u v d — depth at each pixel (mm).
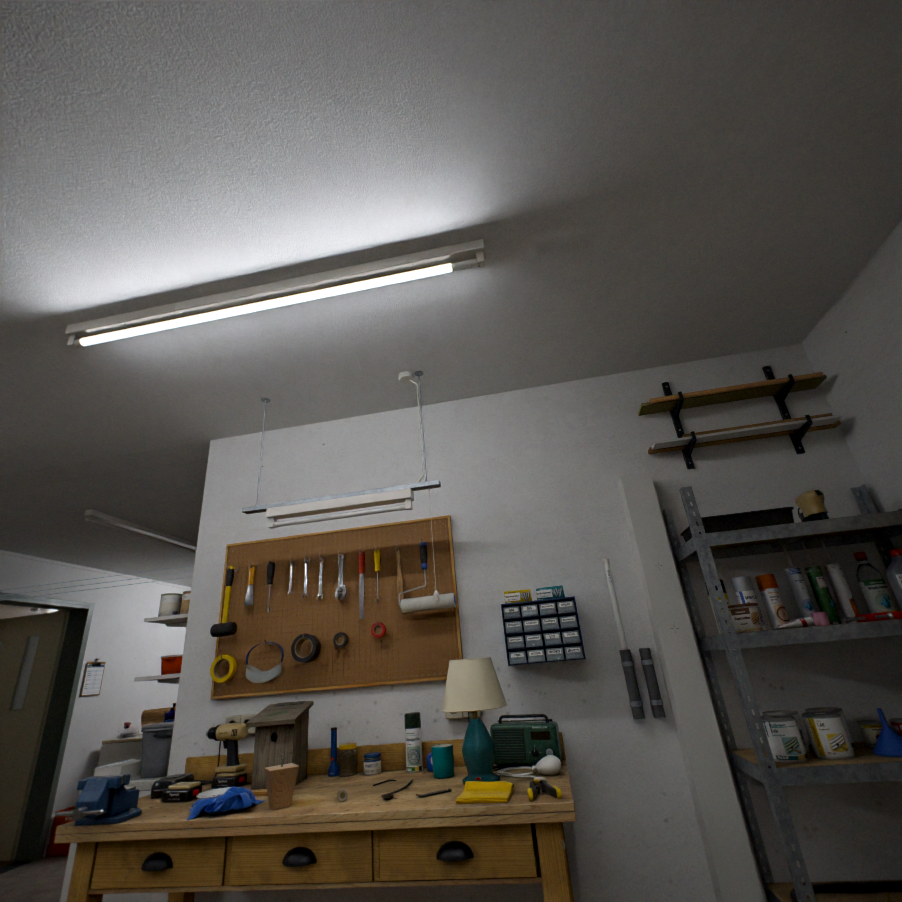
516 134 1297
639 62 1162
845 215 1640
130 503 3573
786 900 1497
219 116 1196
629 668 1900
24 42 1031
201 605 2385
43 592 4695
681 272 1827
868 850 1613
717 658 1902
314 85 1151
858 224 1681
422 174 1380
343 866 1380
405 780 1736
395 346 2102
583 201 1506
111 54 1063
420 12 1039
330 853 1398
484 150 1330
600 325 2083
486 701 1622
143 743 2236
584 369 2395
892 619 1560
